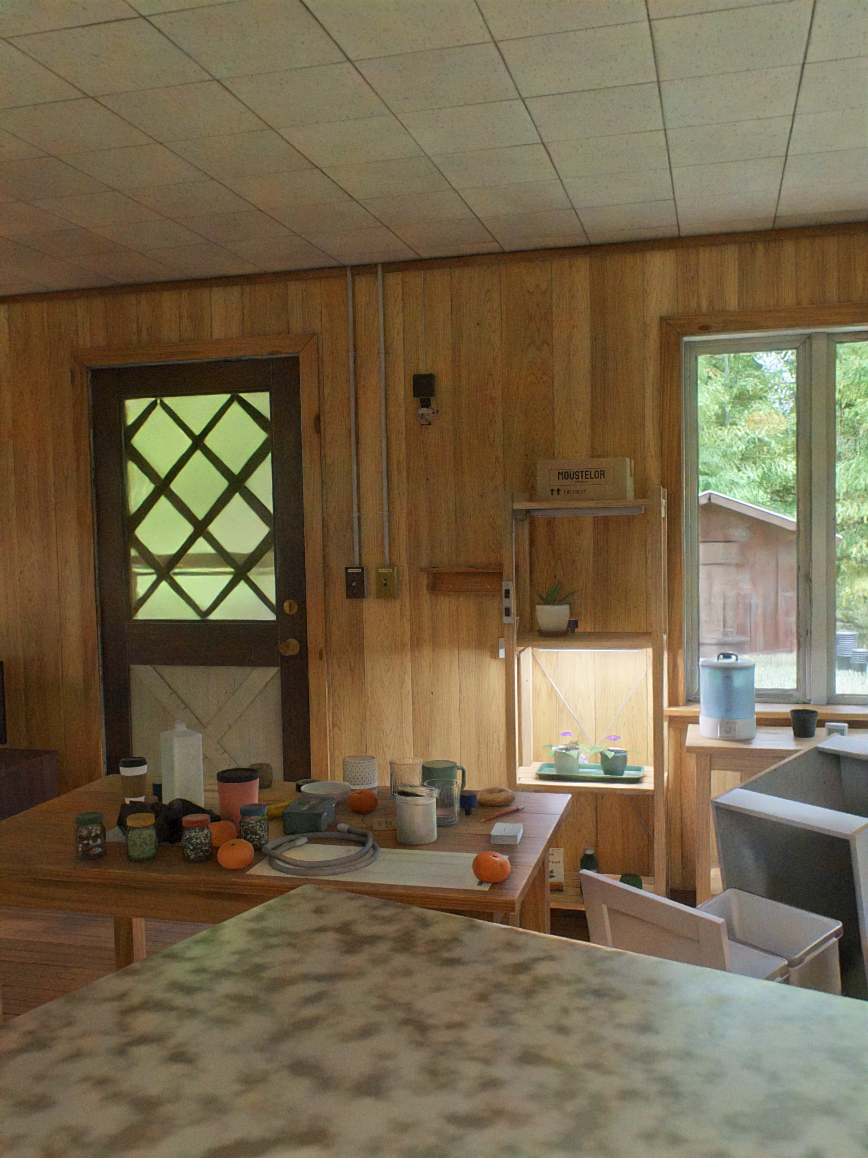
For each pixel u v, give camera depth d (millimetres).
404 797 2216
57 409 4375
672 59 2256
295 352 4082
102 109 2463
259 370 4142
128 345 4262
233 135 2644
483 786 4016
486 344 3908
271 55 2196
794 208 3378
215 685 4289
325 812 2326
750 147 2810
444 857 2130
